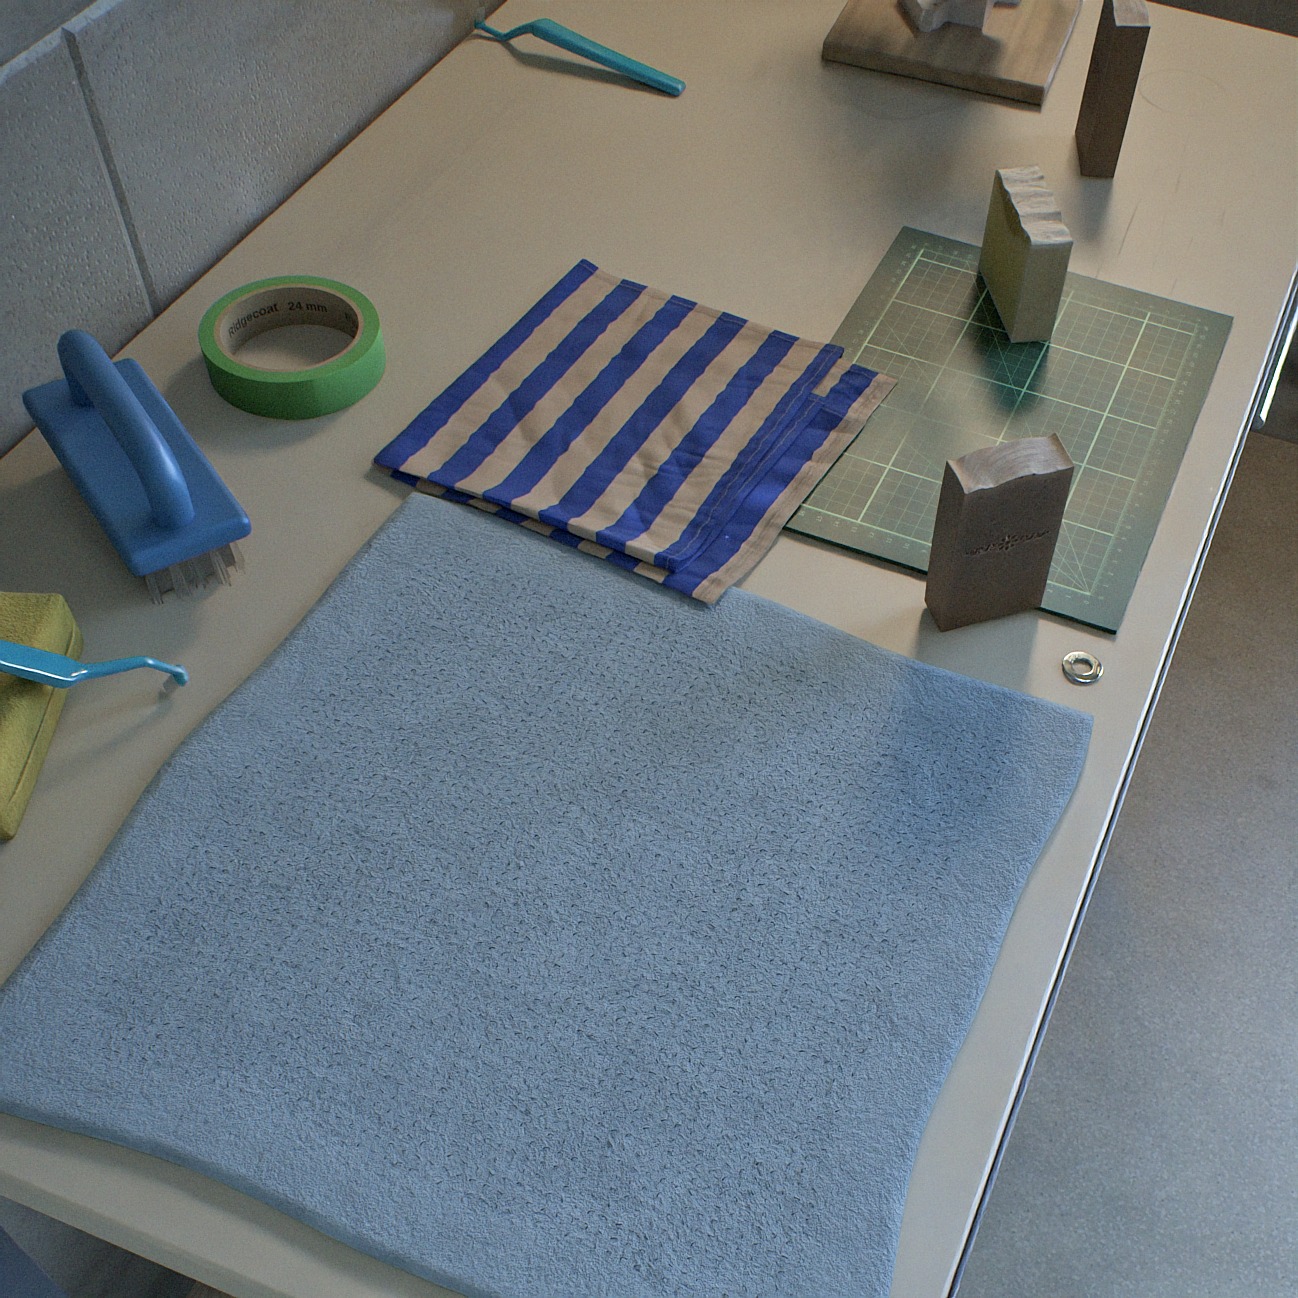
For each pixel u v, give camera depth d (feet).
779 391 2.813
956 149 3.381
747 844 2.216
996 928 2.151
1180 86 3.605
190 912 2.091
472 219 3.113
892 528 2.630
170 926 2.076
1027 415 2.833
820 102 3.463
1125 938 5.622
